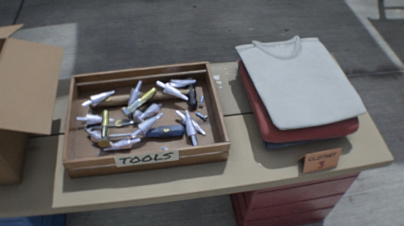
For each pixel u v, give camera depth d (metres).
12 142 0.789
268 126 0.845
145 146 0.883
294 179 0.851
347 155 0.887
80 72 1.697
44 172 0.836
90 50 1.811
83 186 0.815
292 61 0.984
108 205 0.801
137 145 0.885
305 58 0.993
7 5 2.129
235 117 0.967
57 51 0.855
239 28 1.958
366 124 0.958
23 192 0.796
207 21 1.996
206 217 1.217
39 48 0.836
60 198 0.791
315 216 1.149
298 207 1.049
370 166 0.879
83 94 0.999
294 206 1.036
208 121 0.941
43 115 0.712
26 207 0.771
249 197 0.959
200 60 1.767
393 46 1.905
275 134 0.838
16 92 0.721
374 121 1.523
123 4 2.111
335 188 0.987
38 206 0.774
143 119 0.926
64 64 1.736
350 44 1.897
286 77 0.935
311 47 1.024
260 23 1.997
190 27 1.954
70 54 1.789
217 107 0.889
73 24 1.970
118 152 0.869
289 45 1.035
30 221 0.865
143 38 1.881
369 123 0.961
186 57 1.781
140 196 0.803
